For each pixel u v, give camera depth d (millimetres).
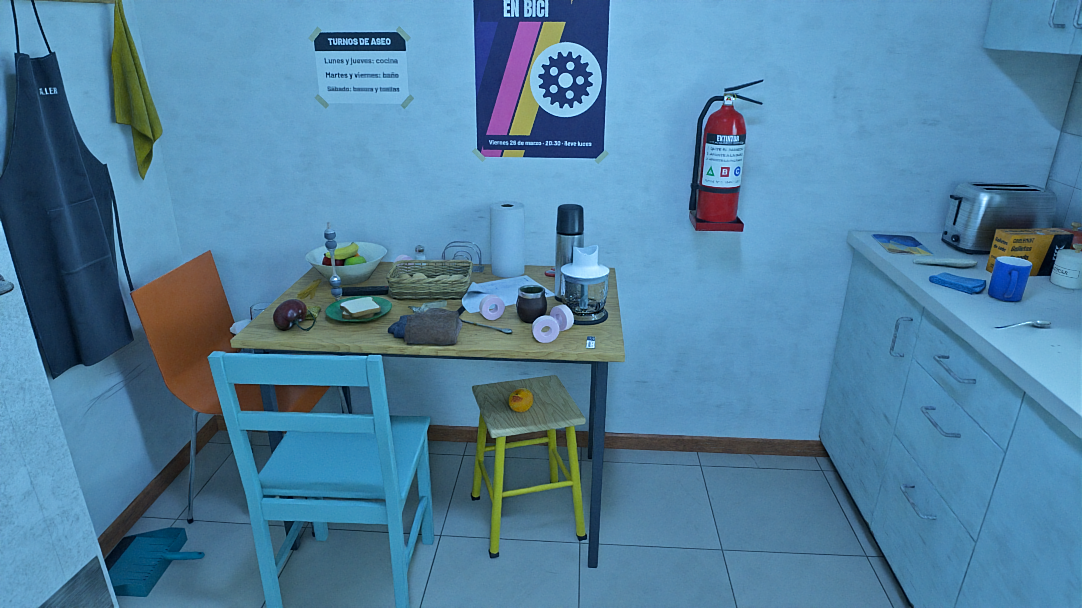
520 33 2117
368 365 1467
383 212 2374
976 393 1542
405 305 2039
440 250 2412
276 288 2516
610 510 2319
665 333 2470
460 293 2063
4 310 1465
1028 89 2067
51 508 1622
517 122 2222
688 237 2328
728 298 2401
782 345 2454
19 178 1687
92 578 1760
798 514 2298
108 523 2124
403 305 2039
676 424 2611
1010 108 2092
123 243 2163
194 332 2189
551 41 2120
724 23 2064
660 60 2118
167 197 2390
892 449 1949
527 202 2323
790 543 2167
